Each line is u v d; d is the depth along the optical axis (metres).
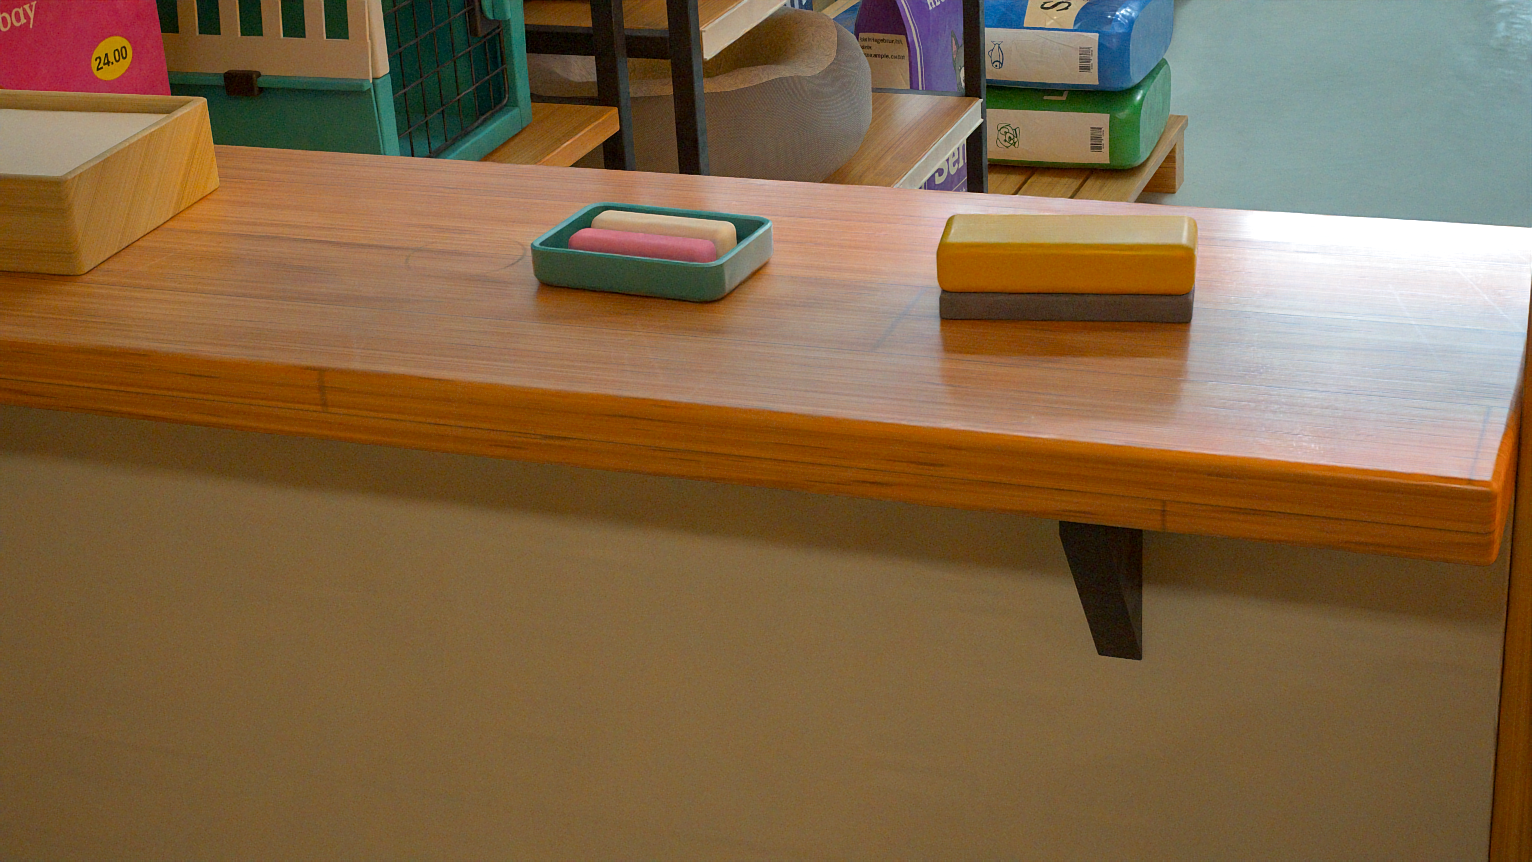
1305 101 5.061
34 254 1.213
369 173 1.337
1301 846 1.089
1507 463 0.935
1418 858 1.071
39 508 1.276
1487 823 1.052
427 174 1.329
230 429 1.115
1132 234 1.074
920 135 3.332
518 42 2.374
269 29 2.122
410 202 1.287
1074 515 0.978
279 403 1.097
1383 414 0.973
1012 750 1.123
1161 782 1.102
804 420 1.005
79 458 1.252
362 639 1.234
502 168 1.331
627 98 2.491
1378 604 1.029
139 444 1.235
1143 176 4.279
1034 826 1.135
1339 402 0.986
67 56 1.887
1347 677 1.048
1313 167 4.674
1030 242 1.073
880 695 1.137
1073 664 1.093
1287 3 5.772
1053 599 1.084
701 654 1.163
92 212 1.214
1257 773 1.082
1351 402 0.986
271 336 1.122
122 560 1.270
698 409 1.022
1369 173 4.624
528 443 1.058
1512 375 1.001
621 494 1.143
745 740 1.175
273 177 1.340
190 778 1.316
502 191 1.295
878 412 1.004
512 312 1.132
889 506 1.094
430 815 1.265
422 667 1.227
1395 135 4.823
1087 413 0.991
